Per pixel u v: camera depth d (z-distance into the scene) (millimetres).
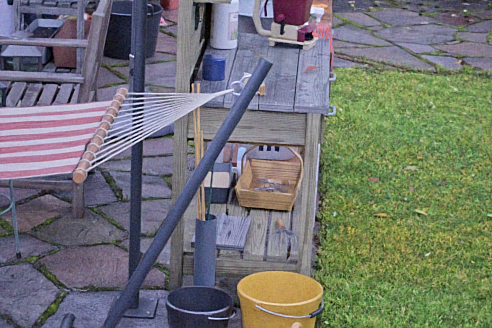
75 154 4314
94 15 6029
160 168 6995
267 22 6104
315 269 5896
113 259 5883
